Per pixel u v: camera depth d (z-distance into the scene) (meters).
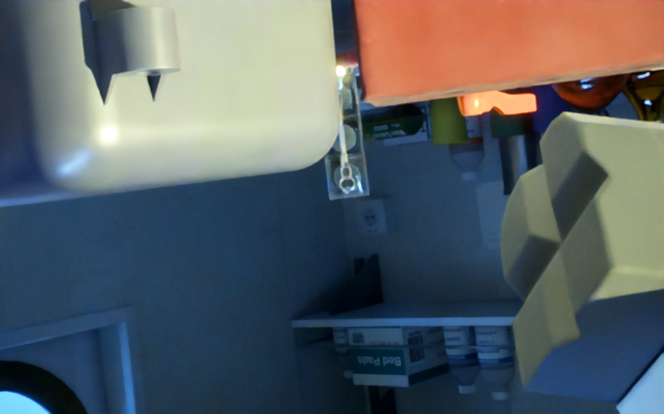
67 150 0.206
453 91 0.274
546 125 2.139
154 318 2.434
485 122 2.647
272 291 2.711
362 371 2.676
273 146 0.240
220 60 0.228
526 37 0.255
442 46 0.258
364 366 2.671
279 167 0.248
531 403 2.638
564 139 0.094
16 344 2.174
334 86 0.253
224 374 2.575
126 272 2.387
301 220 2.807
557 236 0.097
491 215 2.657
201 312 2.536
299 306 2.778
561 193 0.094
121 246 2.382
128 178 0.217
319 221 2.857
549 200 0.099
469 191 2.690
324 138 0.251
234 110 0.230
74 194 0.229
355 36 0.262
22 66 0.206
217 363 2.561
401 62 0.259
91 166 0.209
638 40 0.252
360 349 2.674
